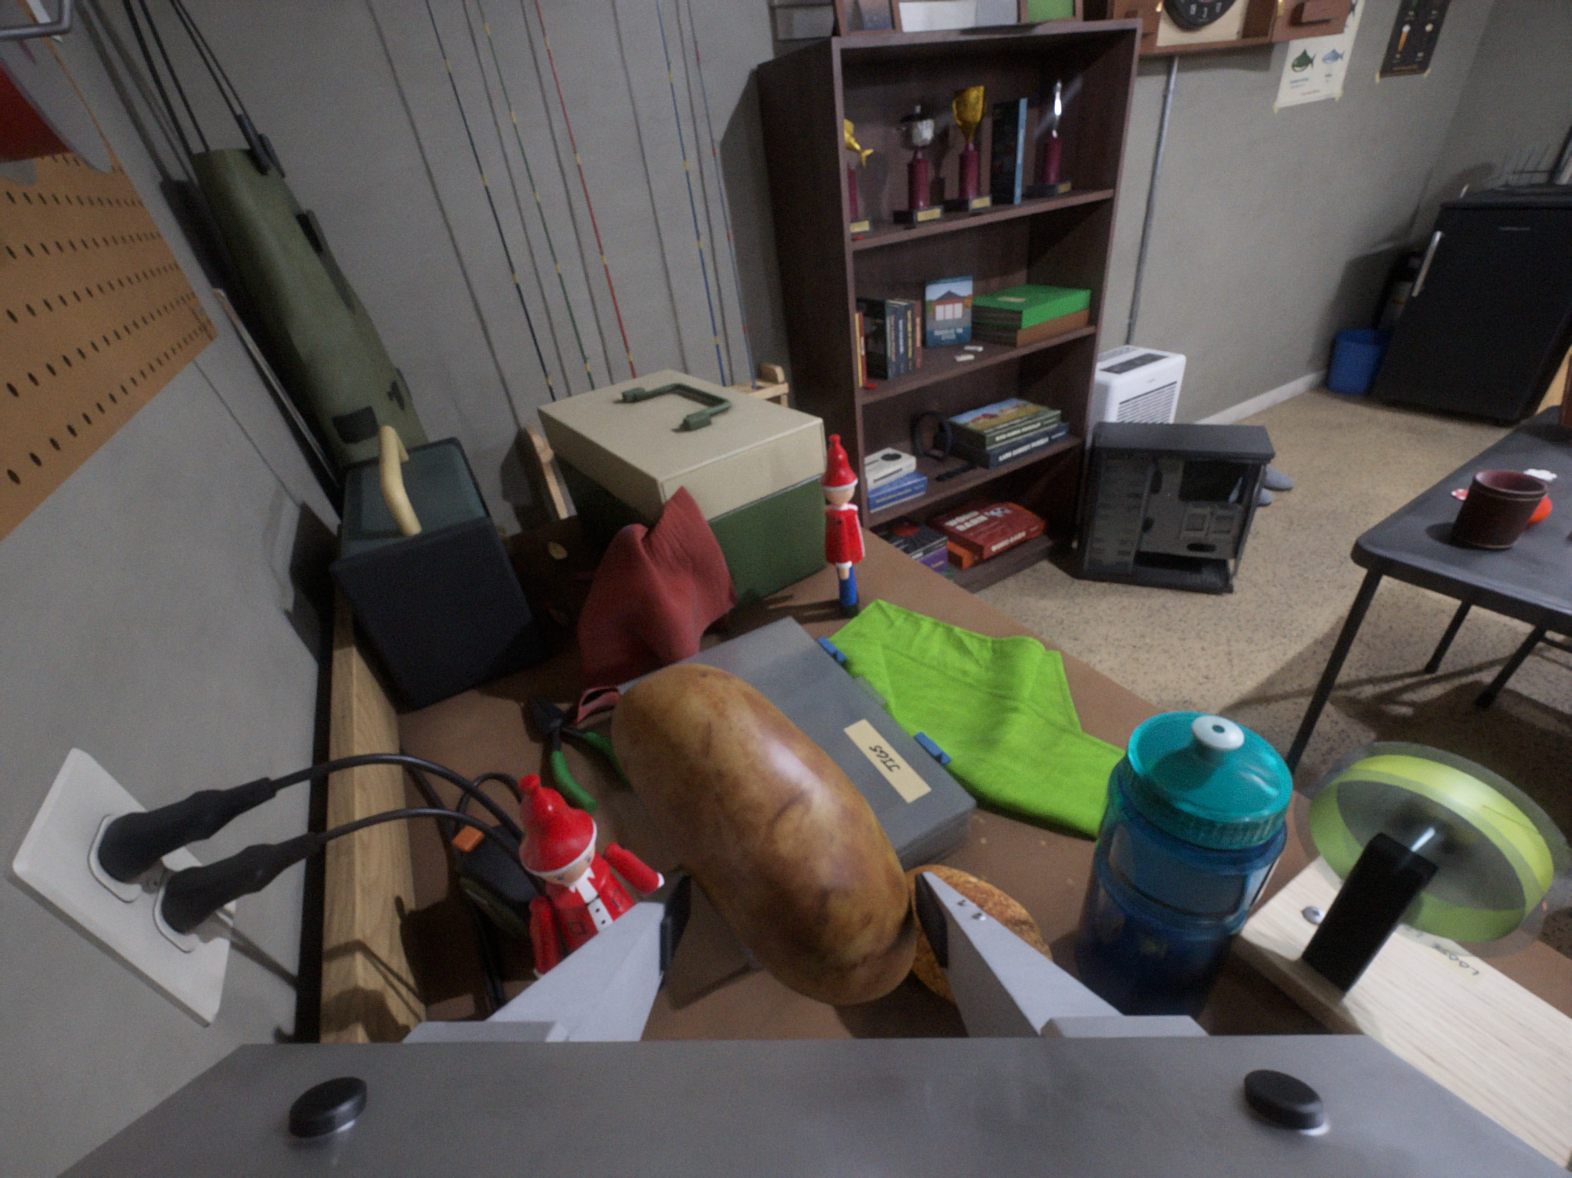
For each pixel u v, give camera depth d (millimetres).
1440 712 1635
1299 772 1538
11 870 223
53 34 287
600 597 630
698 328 1700
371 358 961
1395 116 2818
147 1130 61
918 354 1794
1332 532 2337
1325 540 2301
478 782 576
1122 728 549
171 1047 261
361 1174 55
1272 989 377
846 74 1582
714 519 676
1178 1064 69
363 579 590
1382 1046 71
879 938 161
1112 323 2483
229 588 500
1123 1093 64
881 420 2086
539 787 309
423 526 632
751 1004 402
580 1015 100
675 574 646
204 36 1082
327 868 412
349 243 1284
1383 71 2645
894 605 726
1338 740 1600
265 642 524
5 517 255
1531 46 2777
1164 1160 56
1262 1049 71
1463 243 2686
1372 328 3530
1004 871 455
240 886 289
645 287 1593
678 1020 399
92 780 272
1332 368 3363
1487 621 1880
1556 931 1200
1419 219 3261
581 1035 98
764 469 688
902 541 2085
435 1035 87
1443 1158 56
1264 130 2447
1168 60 2087
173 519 457
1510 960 376
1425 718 1625
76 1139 209
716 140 1532
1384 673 1761
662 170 1503
